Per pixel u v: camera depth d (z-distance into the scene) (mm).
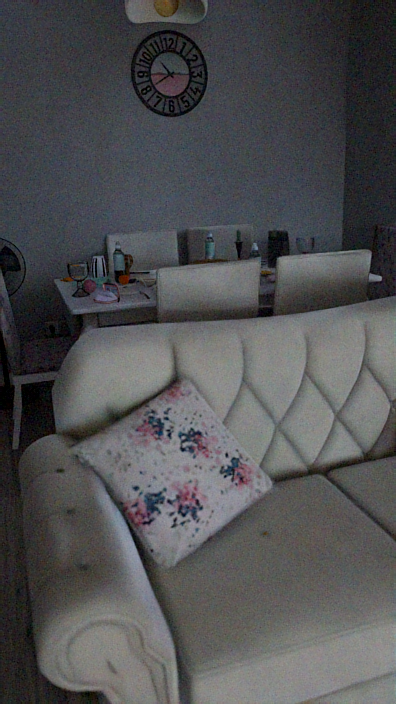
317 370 1934
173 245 4033
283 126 4173
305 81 4135
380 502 1723
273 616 1301
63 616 1045
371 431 2014
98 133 3798
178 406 1683
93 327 2869
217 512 1572
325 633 1267
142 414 1651
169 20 2376
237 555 1505
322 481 1857
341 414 2014
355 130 4219
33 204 3790
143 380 1738
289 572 1432
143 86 3783
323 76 4167
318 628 1273
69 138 3751
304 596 1350
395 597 1349
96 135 3797
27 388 3856
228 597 1361
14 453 3059
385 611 1317
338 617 1296
